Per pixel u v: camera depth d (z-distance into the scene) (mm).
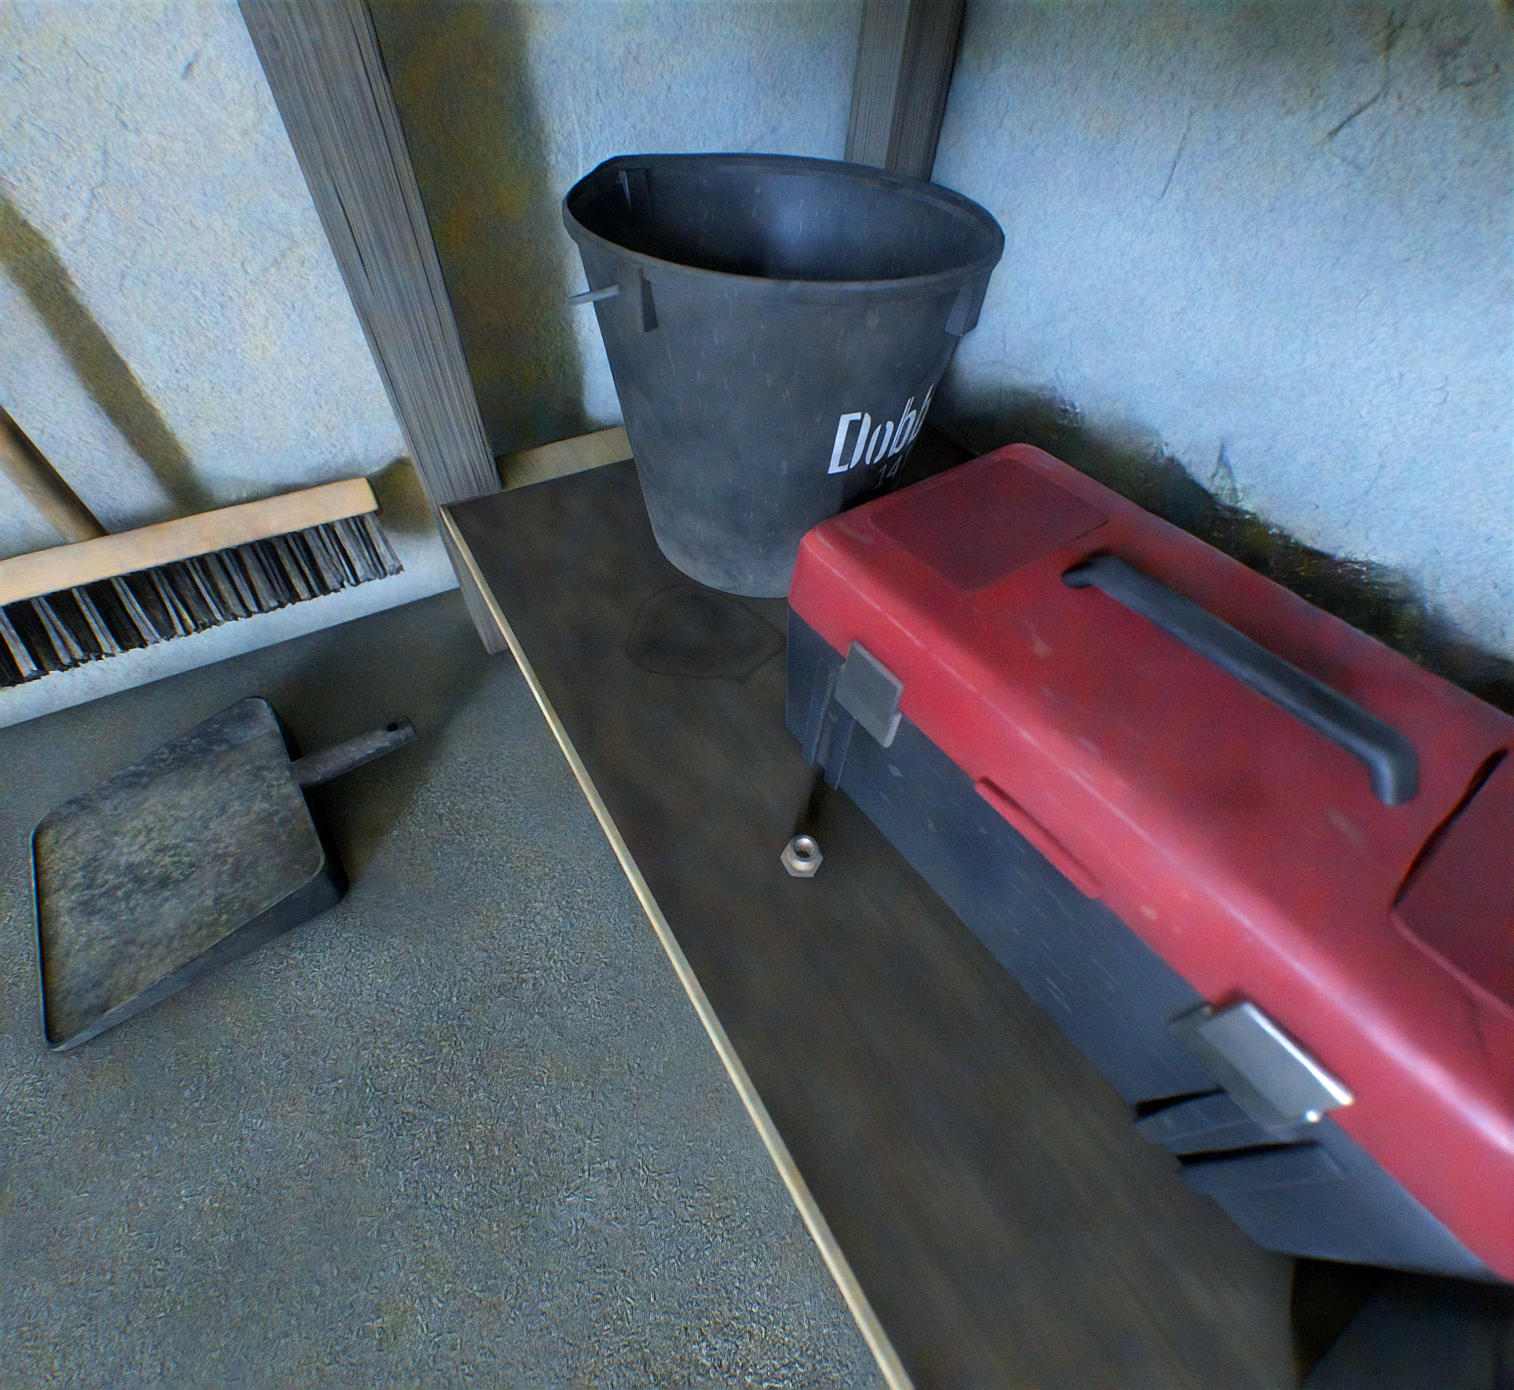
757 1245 470
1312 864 247
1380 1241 248
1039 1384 280
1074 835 288
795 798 460
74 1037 518
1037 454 434
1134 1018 309
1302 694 279
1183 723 289
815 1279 460
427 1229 466
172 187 521
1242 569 365
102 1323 427
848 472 486
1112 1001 317
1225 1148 297
